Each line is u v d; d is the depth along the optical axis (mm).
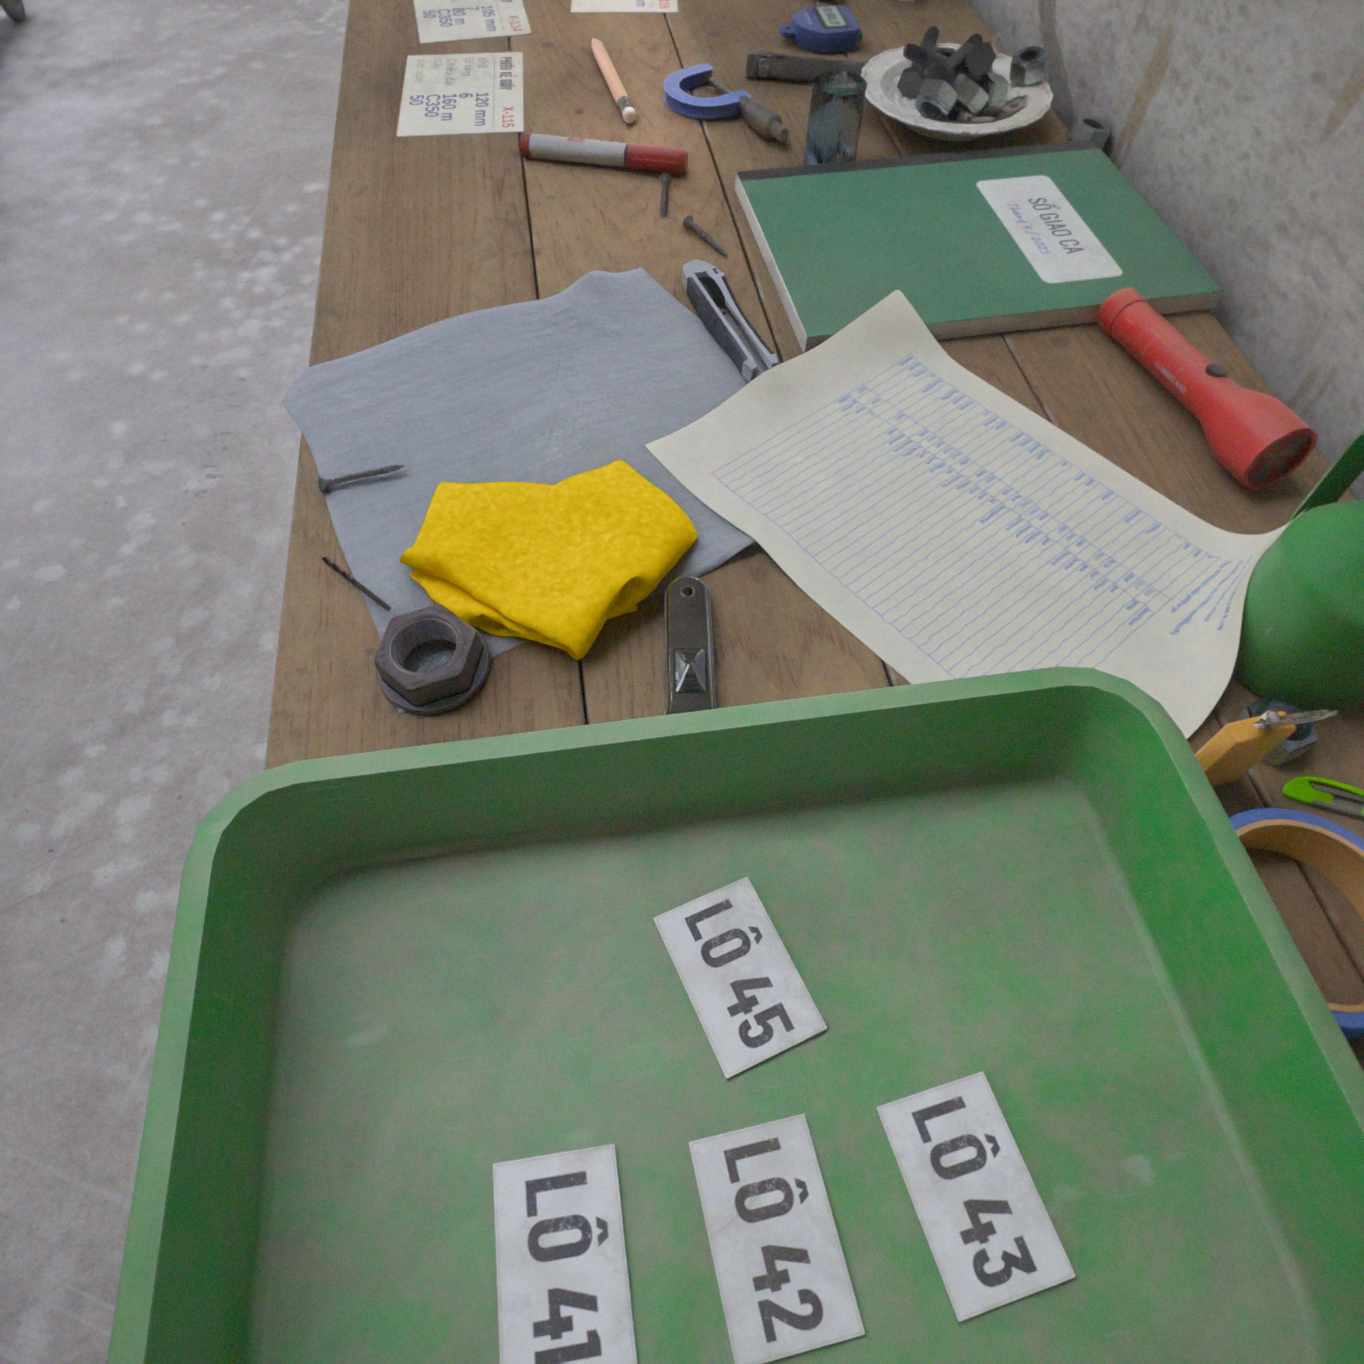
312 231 2197
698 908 392
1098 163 722
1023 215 679
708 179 730
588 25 885
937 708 388
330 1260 322
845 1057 361
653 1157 341
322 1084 354
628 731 376
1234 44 617
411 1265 322
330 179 726
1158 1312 316
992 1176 337
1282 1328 314
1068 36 800
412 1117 348
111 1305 1016
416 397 580
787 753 396
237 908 354
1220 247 652
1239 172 626
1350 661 417
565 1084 355
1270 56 589
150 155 2386
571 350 607
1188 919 366
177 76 2631
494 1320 313
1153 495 538
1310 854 405
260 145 2419
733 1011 368
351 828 389
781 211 679
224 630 1534
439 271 657
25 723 1430
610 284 642
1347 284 553
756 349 594
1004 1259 322
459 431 563
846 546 513
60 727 1427
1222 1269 323
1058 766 427
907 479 543
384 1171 338
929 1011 371
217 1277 298
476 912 392
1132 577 502
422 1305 315
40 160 2368
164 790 1368
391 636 449
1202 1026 361
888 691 388
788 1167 338
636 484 528
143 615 1550
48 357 1926
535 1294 315
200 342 1958
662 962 381
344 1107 350
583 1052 361
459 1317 313
